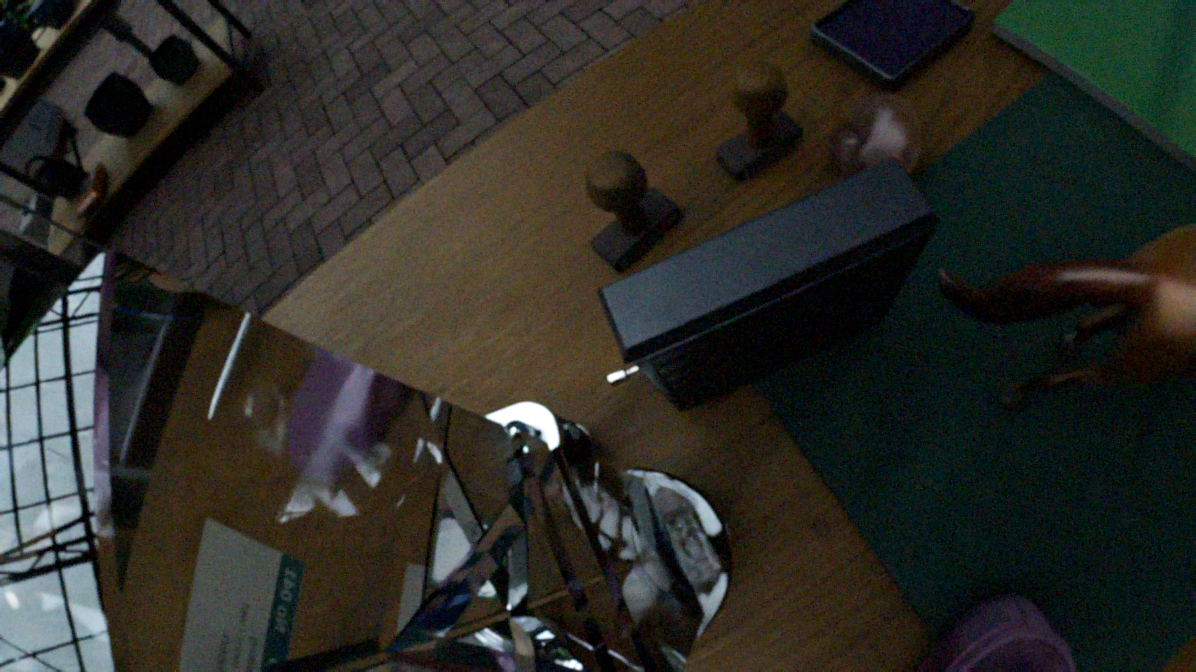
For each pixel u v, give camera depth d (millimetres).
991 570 196
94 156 2319
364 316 345
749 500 243
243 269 1794
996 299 173
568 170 334
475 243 337
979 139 259
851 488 228
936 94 279
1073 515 190
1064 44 248
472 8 1899
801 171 289
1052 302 148
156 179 2301
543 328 303
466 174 359
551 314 305
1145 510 178
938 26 281
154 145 2048
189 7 3122
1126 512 181
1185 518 169
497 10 1846
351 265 364
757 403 257
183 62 2061
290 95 2093
